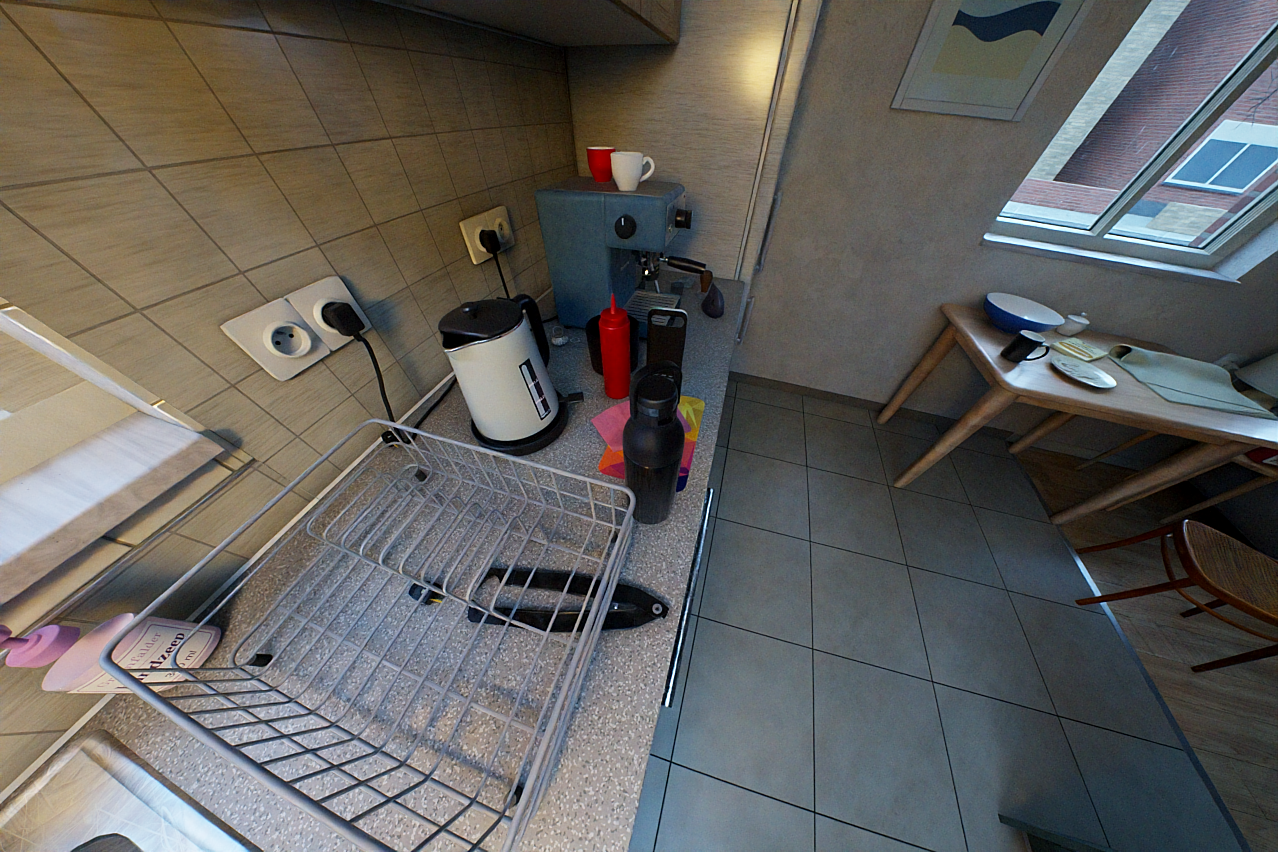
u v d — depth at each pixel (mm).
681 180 895
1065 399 932
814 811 820
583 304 739
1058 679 1015
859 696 998
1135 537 1154
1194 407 919
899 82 955
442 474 506
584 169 940
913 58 898
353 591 361
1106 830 772
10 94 191
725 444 1740
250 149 311
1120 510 1489
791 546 1357
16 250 208
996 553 1333
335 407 464
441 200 547
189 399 315
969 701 981
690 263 677
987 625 1138
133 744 273
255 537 398
